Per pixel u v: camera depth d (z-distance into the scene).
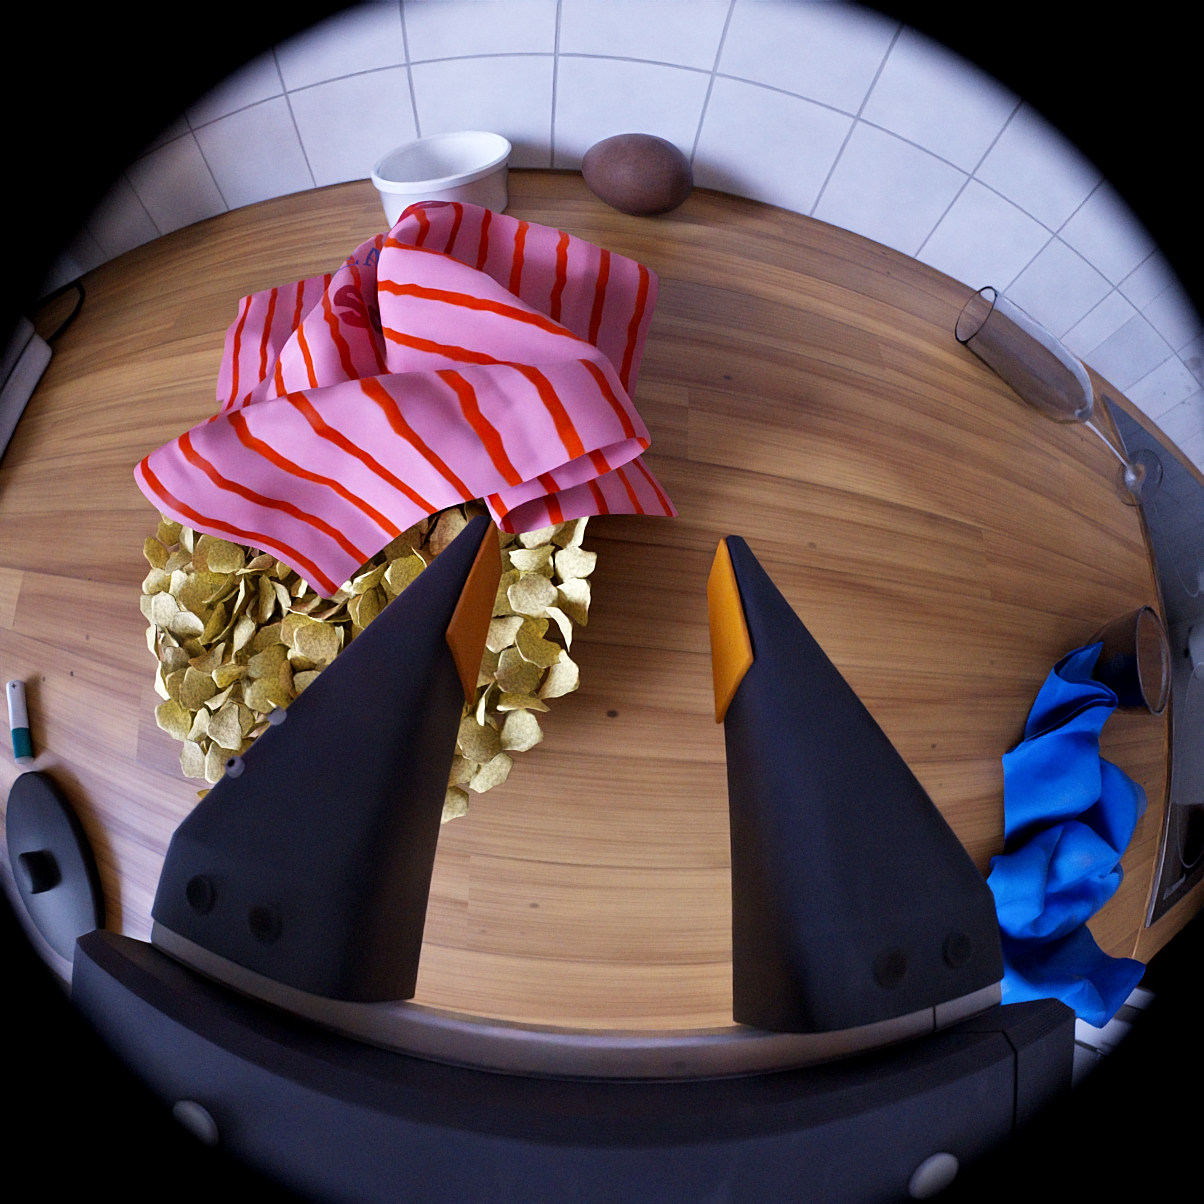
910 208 0.232
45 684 0.146
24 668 0.145
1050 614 0.214
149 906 0.134
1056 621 0.214
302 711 0.056
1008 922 0.149
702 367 0.219
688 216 0.252
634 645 0.186
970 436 0.234
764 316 0.234
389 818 0.051
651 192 0.210
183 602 0.135
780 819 0.054
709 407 0.214
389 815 0.051
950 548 0.213
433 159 0.217
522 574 0.160
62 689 0.149
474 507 0.162
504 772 0.142
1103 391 0.293
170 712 0.127
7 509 0.160
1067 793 0.150
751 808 0.063
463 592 0.077
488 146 0.210
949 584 0.208
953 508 0.219
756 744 0.065
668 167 0.197
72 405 0.183
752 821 0.062
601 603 0.188
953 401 0.239
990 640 0.204
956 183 0.193
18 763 0.123
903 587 0.204
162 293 0.209
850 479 0.214
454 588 0.077
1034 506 0.230
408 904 0.054
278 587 0.144
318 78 0.141
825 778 0.055
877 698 0.191
